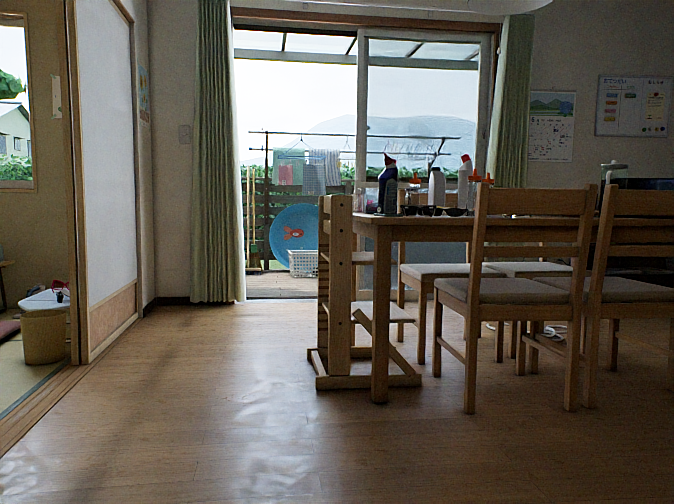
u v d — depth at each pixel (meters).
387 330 2.036
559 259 4.292
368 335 3.108
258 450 1.669
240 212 3.848
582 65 4.192
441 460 1.622
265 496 1.414
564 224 2.058
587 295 2.056
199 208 3.794
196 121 3.687
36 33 3.620
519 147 4.069
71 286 2.447
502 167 4.086
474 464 1.603
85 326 2.478
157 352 2.717
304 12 3.845
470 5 2.468
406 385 2.249
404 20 3.953
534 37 4.114
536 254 1.931
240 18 3.819
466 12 4.020
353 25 3.937
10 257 3.738
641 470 1.598
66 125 2.375
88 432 1.793
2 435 1.761
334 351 2.188
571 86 4.197
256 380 2.309
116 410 1.976
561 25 4.135
